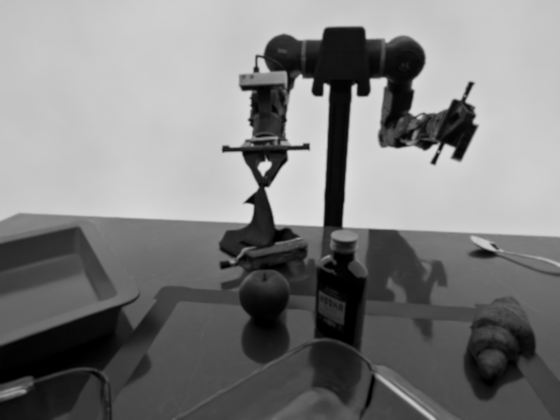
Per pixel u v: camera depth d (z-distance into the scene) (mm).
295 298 516
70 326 398
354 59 847
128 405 345
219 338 436
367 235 730
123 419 331
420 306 499
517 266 609
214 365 394
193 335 441
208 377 378
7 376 379
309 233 739
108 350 416
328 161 973
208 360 401
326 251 660
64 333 397
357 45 835
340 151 959
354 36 830
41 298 499
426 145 879
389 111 946
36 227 764
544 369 390
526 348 396
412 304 503
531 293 531
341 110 921
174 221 800
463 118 619
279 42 872
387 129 966
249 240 641
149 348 419
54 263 595
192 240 704
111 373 383
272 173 644
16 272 567
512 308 427
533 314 483
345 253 390
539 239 714
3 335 357
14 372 384
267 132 661
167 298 515
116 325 440
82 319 384
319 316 435
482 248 658
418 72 854
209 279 566
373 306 499
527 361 401
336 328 418
